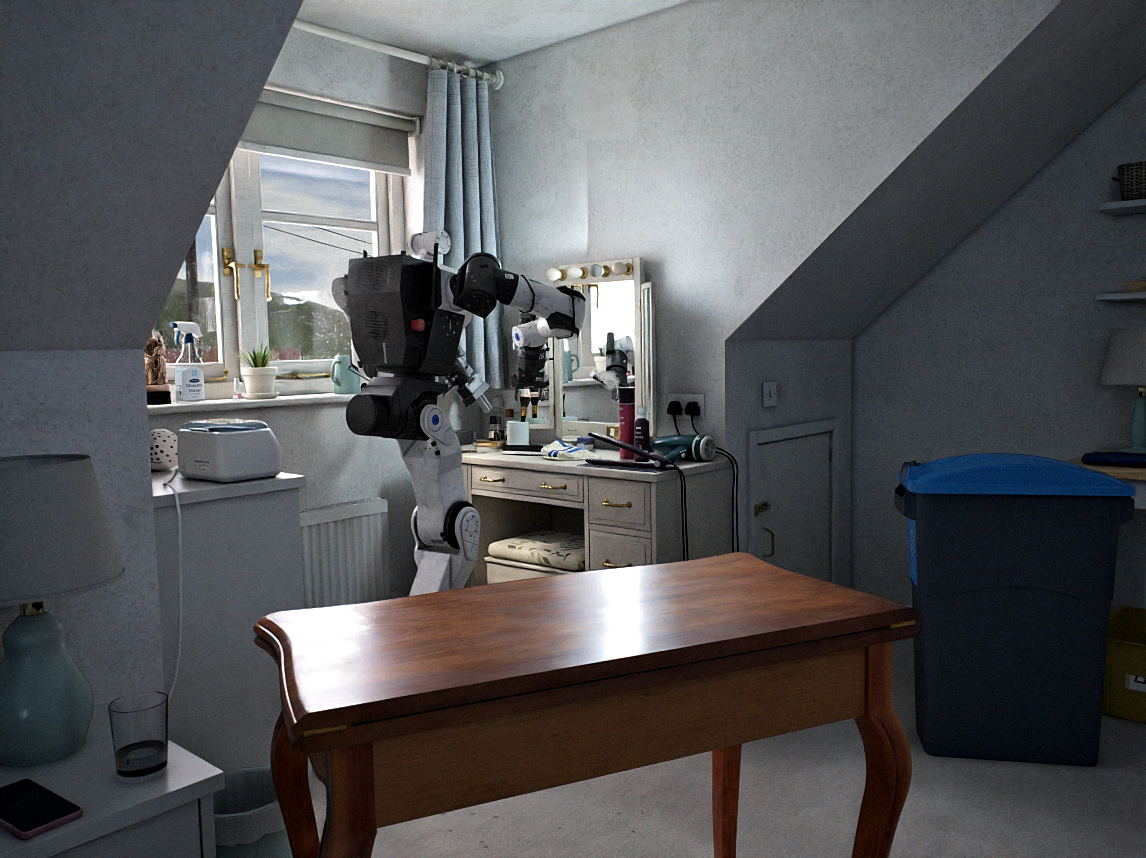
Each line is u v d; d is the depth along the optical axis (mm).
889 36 2541
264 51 1229
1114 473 2599
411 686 1030
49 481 1240
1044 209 3181
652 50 3060
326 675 1071
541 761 1094
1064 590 2386
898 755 1294
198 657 1903
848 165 2647
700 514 2831
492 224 3461
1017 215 3239
